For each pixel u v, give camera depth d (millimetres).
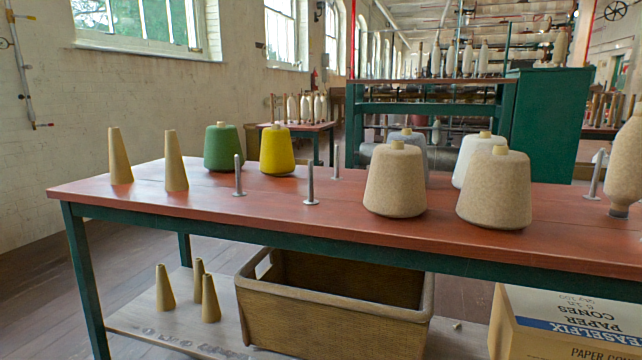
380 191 729
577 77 1960
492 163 656
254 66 4789
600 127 2615
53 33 2268
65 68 2360
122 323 1149
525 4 4558
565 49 2109
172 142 934
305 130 2625
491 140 867
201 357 1021
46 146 2283
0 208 2061
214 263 1974
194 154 3724
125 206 886
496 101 2404
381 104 2601
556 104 2025
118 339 1377
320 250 762
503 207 653
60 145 2369
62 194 953
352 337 892
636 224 718
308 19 6576
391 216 726
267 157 1076
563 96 2004
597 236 661
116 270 1897
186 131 3574
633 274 557
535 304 883
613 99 2568
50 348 1327
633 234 670
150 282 1780
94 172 2627
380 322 847
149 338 1080
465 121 5804
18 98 2106
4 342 1357
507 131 2143
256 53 4813
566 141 2056
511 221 654
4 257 2038
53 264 1960
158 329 1120
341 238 710
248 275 1020
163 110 3248
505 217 654
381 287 1155
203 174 1134
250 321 995
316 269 1222
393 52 19985
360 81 2353
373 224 721
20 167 2146
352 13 9148
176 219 874
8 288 1724
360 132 2767
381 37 14758
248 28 4563
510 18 15651
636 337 764
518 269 636
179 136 3481
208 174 1134
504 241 641
